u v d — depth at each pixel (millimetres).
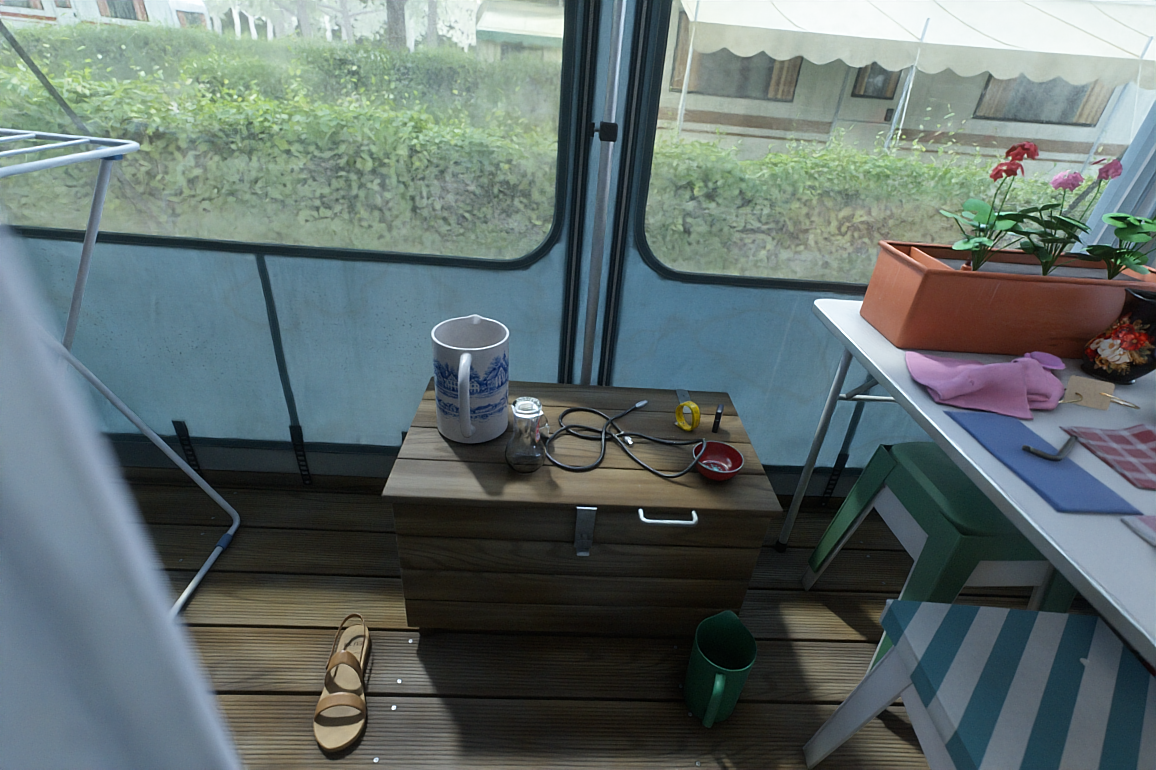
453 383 1075
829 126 5745
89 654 123
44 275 1293
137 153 2971
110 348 1392
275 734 1054
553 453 1150
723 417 1320
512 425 1223
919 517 1090
